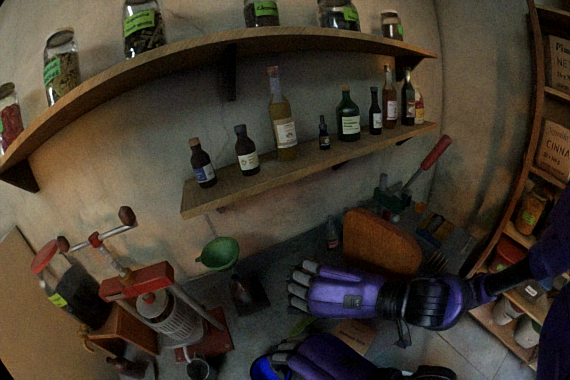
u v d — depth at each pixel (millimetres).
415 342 845
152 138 447
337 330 402
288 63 533
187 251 633
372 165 892
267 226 751
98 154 373
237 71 482
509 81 492
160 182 504
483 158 868
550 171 286
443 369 117
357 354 251
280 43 389
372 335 364
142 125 419
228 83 418
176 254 616
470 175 1006
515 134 581
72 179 340
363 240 480
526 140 496
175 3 306
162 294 391
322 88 618
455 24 628
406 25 647
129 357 362
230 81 415
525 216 456
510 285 227
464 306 222
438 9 661
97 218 424
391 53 595
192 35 378
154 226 541
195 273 687
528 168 396
